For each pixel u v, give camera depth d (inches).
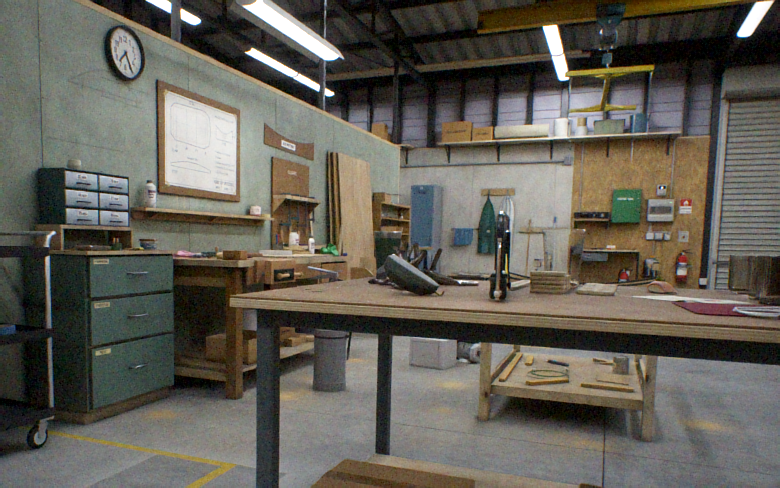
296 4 322.60
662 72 343.64
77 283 118.01
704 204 337.75
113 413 127.98
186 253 150.81
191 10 260.75
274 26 163.76
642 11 229.33
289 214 213.59
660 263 348.55
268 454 53.52
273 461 53.84
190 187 169.77
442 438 116.57
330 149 253.11
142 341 131.88
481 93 382.68
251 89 196.29
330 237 252.11
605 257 345.39
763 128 323.15
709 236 338.08
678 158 340.74
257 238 204.67
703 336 38.46
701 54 332.38
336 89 399.36
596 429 123.92
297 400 142.47
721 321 39.41
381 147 307.96
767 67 310.00
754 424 129.31
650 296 57.50
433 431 120.80
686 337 40.23
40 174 124.65
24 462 100.59
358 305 47.50
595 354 209.20
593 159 357.52
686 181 340.17
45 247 104.87
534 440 116.30
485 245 383.48
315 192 242.59
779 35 310.66
